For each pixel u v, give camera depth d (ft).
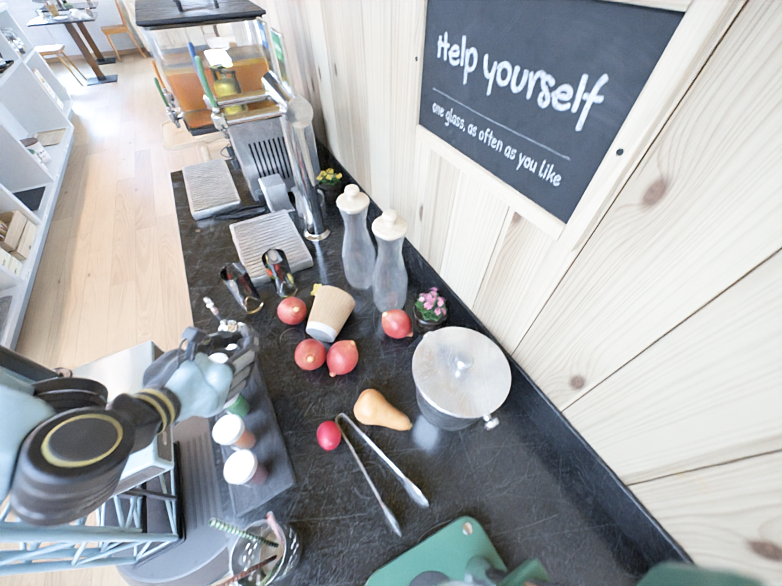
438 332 1.918
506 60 1.249
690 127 0.862
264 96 2.369
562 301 1.496
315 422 2.054
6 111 10.365
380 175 2.833
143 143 11.368
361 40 2.247
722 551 1.245
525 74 1.199
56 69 17.464
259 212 3.545
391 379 2.245
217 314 2.236
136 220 8.369
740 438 1.039
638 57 0.881
